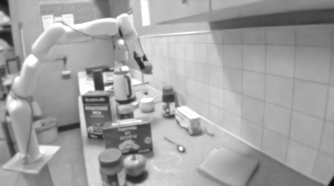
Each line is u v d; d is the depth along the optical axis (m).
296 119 0.514
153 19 0.693
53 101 2.666
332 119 0.414
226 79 0.778
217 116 0.860
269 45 0.576
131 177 0.584
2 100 4.529
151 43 1.481
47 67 2.589
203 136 0.795
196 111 1.017
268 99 0.602
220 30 0.770
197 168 0.581
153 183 0.551
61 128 2.744
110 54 2.943
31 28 2.450
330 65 0.414
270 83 0.589
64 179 1.725
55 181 1.693
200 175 0.567
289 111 0.534
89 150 0.751
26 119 0.804
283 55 0.536
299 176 0.486
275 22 0.554
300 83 0.495
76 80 2.774
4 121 1.782
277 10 0.447
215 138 0.770
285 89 0.541
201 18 0.586
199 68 0.942
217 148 0.699
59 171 1.846
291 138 0.532
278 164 0.560
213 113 0.884
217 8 0.386
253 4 0.326
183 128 0.866
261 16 0.597
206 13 0.448
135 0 1.725
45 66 2.577
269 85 0.593
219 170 0.563
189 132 0.816
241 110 0.720
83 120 1.053
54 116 2.691
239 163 0.583
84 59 2.790
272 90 0.585
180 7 0.515
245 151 0.658
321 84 0.440
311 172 0.466
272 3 0.313
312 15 0.448
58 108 2.705
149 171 0.607
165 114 1.008
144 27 1.602
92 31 0.878
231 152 0.645
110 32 0.894
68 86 2.735
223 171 0.557
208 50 0.860
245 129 0.710
